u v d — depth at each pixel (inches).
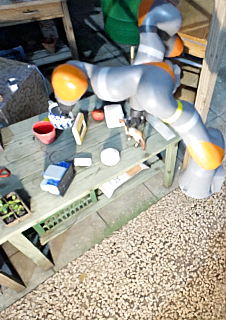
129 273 76.72
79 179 57.56
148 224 85.96
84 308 68.92
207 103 70.42
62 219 69.08
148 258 80.29
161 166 88.96
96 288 72.20
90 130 65.62
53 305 68.08
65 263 73.75
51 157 58.90
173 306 74.12
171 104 40.97
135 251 80.63
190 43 89.26
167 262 80.81
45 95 76.32
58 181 51.60
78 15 142.06
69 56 108.72
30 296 67.63
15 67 67.50
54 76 40.75
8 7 80.22
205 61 60.63
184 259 82.42
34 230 68.16
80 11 144.62
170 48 66.69
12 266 70.33
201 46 89.57
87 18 142.54
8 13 82.31
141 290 74.90
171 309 73.73
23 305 66.29
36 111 73.38
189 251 84.26
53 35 109.81
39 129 59.67
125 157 63.64
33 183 54.59
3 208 47.30
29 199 52.57
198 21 92.28
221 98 131.76
